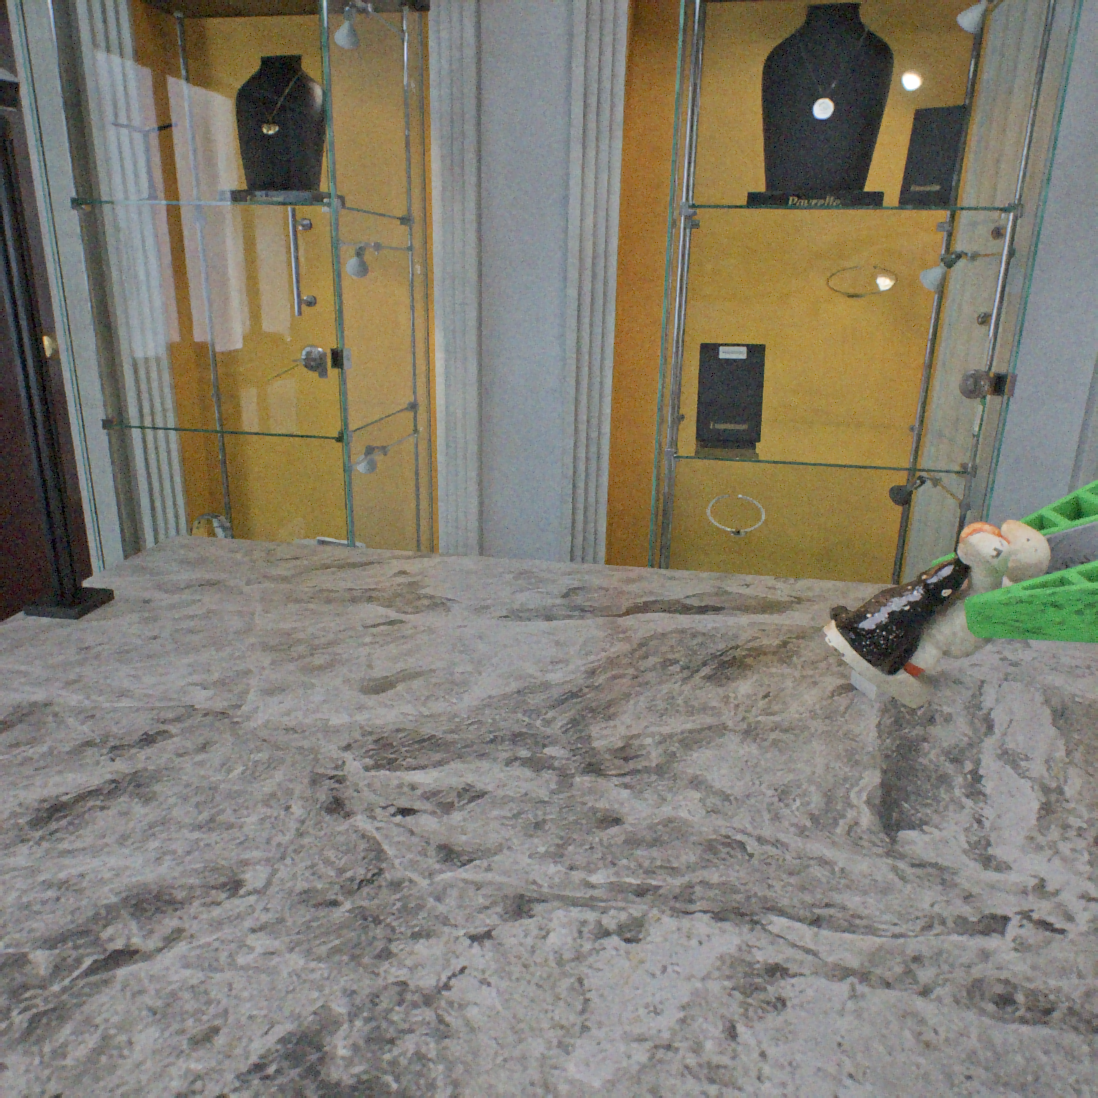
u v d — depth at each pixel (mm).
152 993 417
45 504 843
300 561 1039
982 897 494
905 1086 377
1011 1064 389
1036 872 516
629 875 506
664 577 1010
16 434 1943
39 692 708
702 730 670
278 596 926
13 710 679
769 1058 390
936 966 444
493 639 829
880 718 694
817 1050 394
